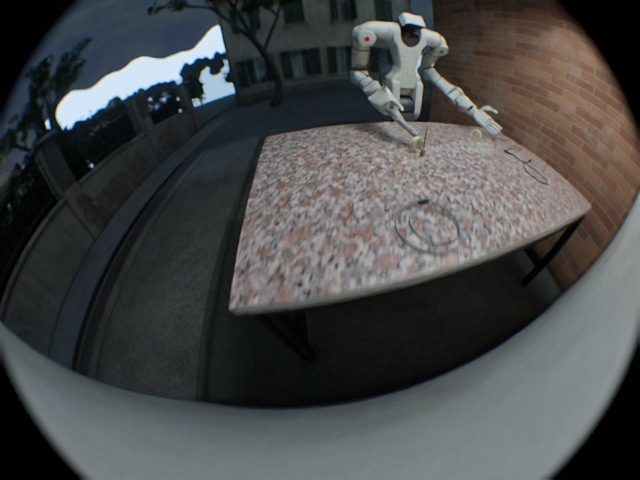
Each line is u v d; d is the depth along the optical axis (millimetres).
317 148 687
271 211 447
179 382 658
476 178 469
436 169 514
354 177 512
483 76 993
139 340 800
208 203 1716
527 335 345
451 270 304
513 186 431
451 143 667
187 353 772
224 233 1392
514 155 603
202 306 967
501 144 695
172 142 4086
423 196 427
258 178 574
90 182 1725
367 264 318
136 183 2874
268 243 377
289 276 319
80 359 648
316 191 482
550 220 312
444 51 624
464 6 617
